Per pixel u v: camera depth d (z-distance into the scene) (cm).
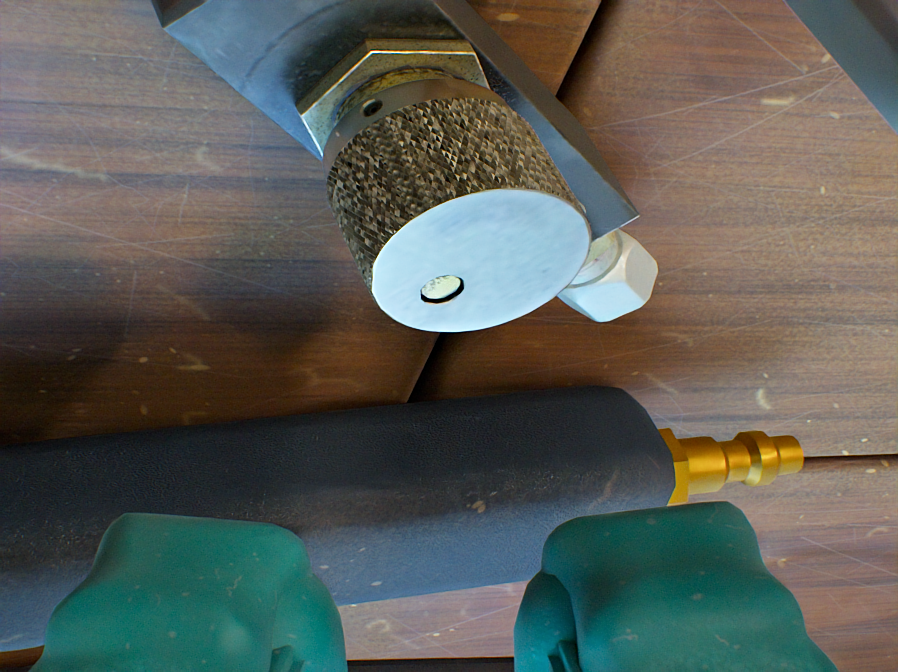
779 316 33.0
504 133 20.8
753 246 31.2
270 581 13.2
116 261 27.3
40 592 28.0
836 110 29.1
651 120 28.1
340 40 21.9
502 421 30.9
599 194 25.4
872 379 35.5
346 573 30.0
